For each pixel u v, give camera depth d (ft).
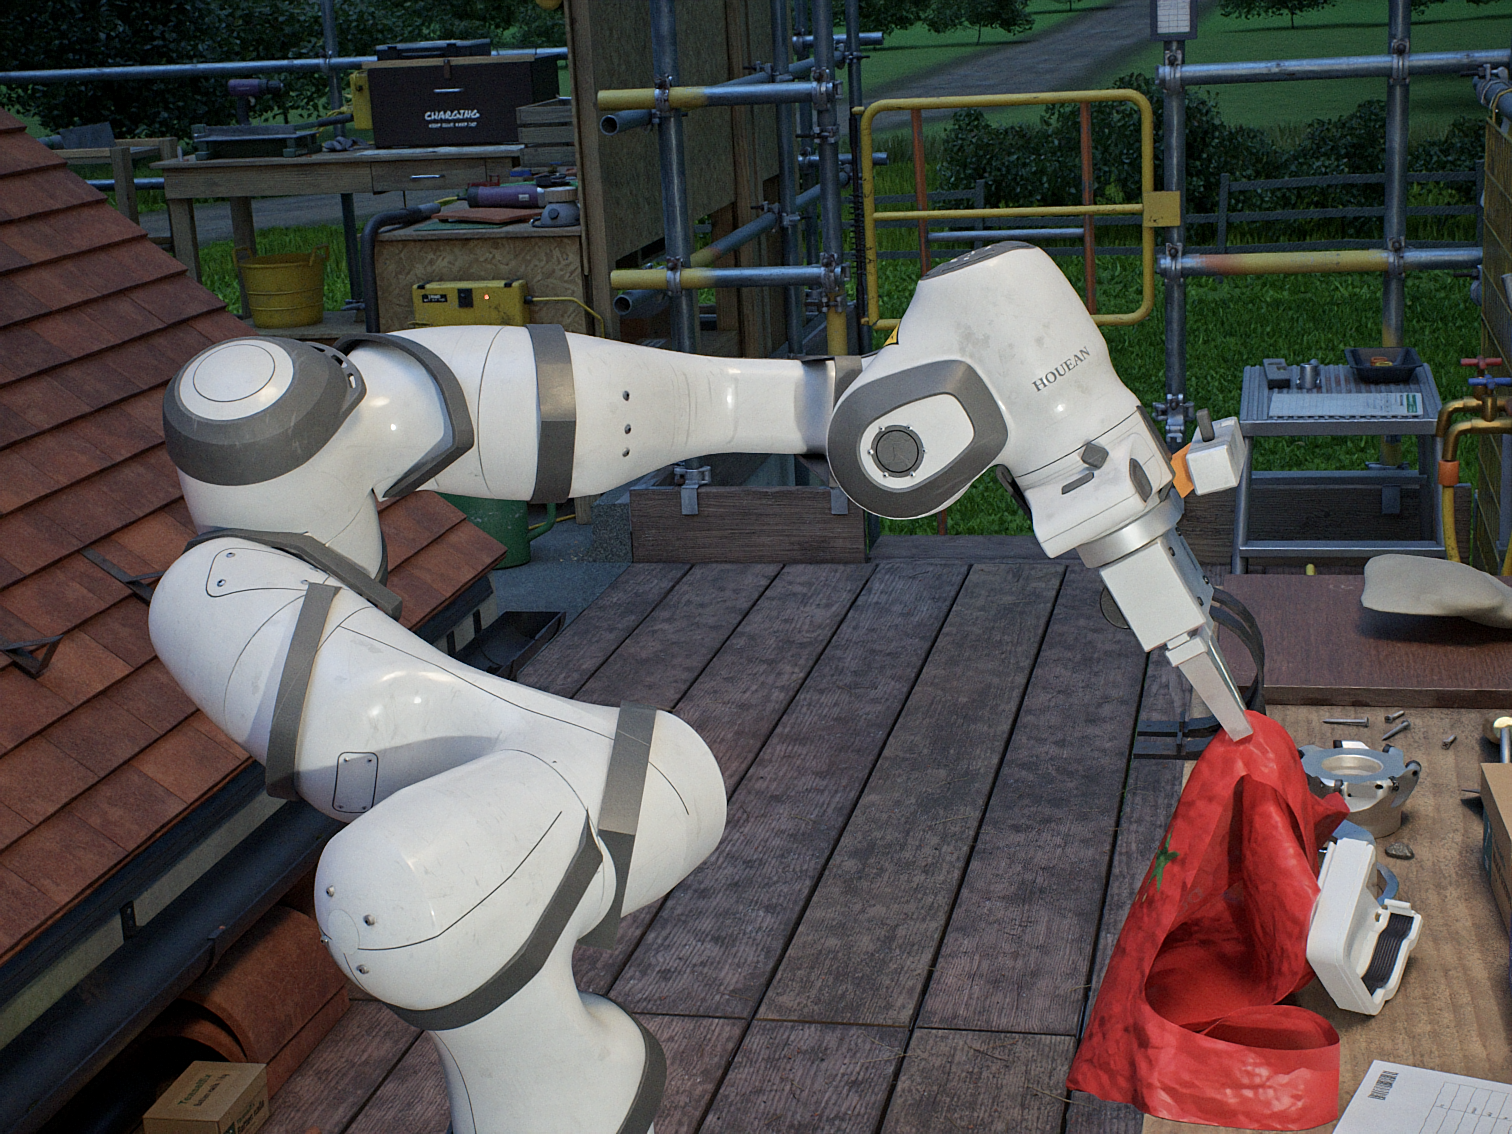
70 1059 8.961
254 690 4.134
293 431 4.344
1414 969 4.809
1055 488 4.375
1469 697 6.358
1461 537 17.230
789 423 4.854
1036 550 18.394
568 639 16.683
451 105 26.752
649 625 16.918
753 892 11.982
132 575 11.072
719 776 4.145
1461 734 6.171
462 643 13.617
